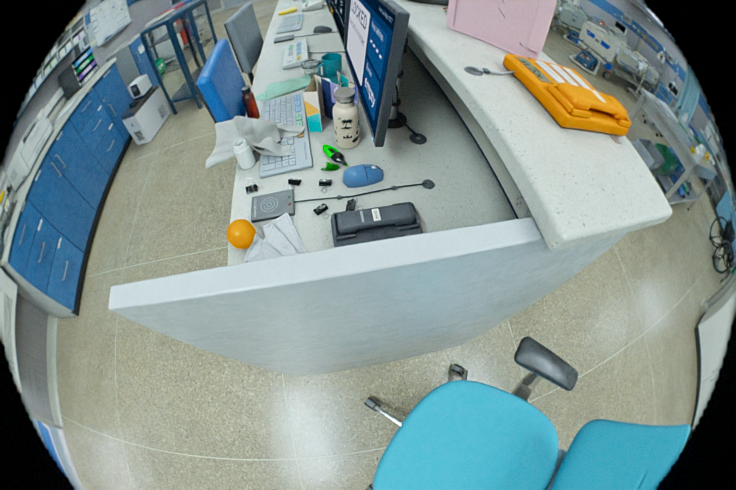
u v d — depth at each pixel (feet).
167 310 0.871
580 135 1.053
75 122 3.671
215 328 1.141
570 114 0.977
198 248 4.850
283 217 2.189
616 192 0.891
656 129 7.745
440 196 2.324
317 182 2.390
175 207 5.320
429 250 0.888
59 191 3.467
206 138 6.350
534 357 1.801
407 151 2.569
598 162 0.970
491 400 2.148
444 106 2.950
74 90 3.754
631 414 3.132
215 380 3.779
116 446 2.894
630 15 7.132
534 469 1.735
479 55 1.377
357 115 2.291
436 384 3.822
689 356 3.312
